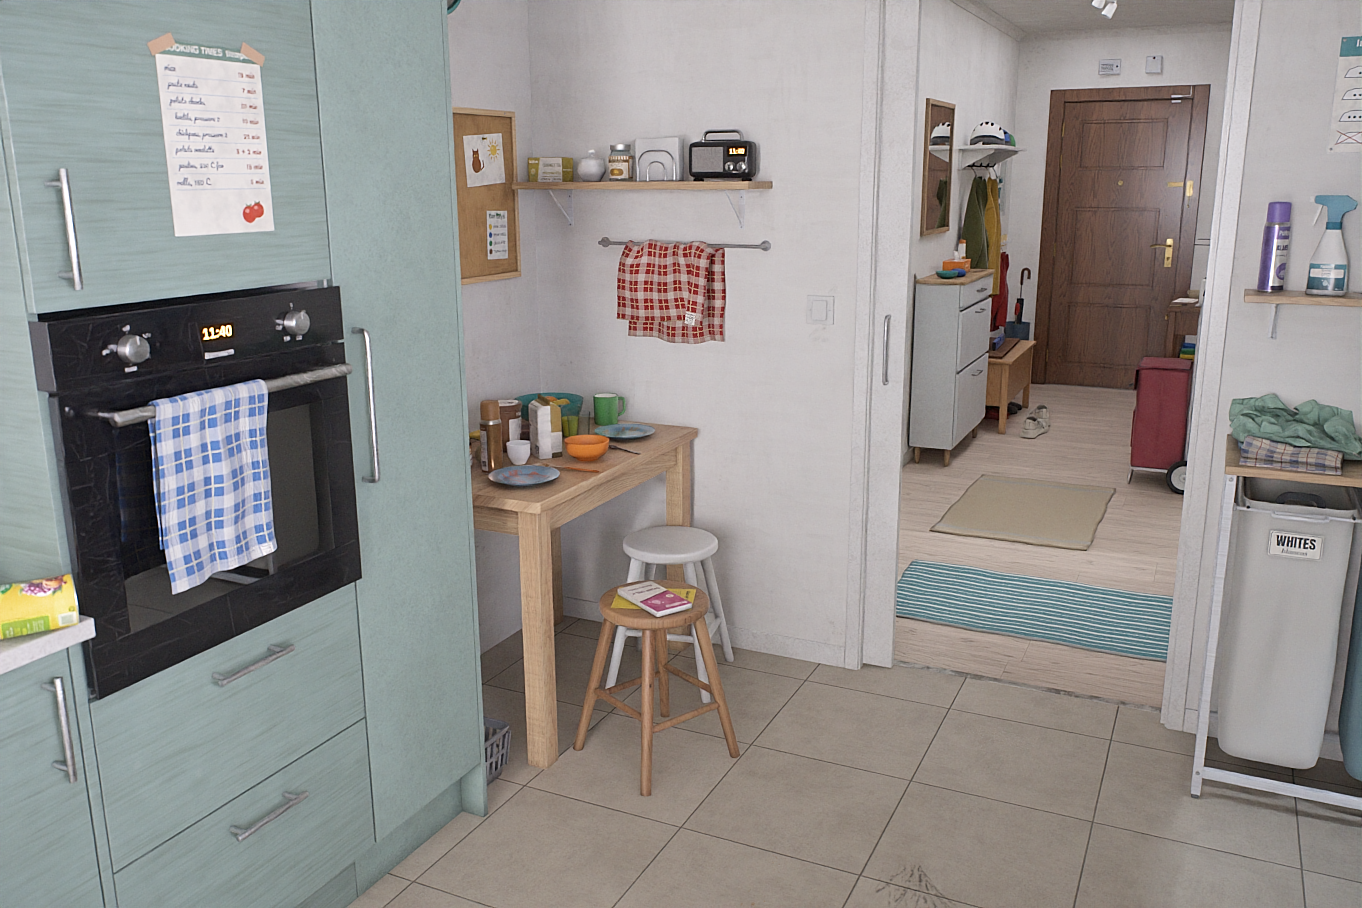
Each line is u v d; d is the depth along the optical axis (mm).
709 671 2992
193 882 1958
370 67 2157
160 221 1768
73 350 1632
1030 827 2717
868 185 3232
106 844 1790
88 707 1736
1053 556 4637
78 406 1648
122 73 1683
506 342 3675
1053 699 3377
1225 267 2878
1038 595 4193
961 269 6024
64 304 1635
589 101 3575
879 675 3545
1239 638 2734
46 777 1683
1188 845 2641
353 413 2208
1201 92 7538
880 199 3273
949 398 5959
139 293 1746
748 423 3575
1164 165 7749
